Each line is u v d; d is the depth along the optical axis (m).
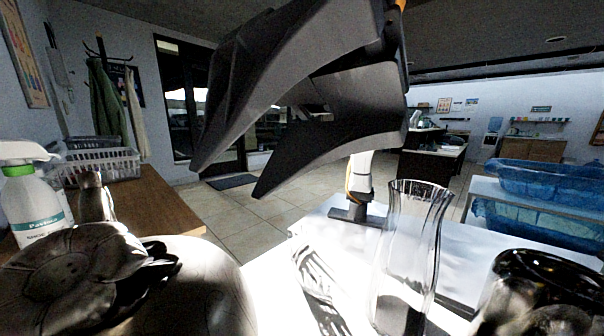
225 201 2.671
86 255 0.068
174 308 0.076
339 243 0.510
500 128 5.392
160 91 2.794
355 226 0.594
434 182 2.777
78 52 2.187
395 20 0.083
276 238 1.878
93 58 1.298
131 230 0.464
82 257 0.068
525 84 4.937
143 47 2.568
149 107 2.741
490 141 5.404
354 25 0.067
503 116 5.310
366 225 0.596
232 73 0.103
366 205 0.598
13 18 0.881
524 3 1.672
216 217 2.238
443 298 0.367
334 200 0.783
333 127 0.143
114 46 2.377
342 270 0.353
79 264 0.066
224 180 3.538
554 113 4.699
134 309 0.071
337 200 0.784
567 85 4.498
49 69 1.383
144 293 0.077
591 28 2.059
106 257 0.066
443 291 0.373
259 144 4.248
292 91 0.135
